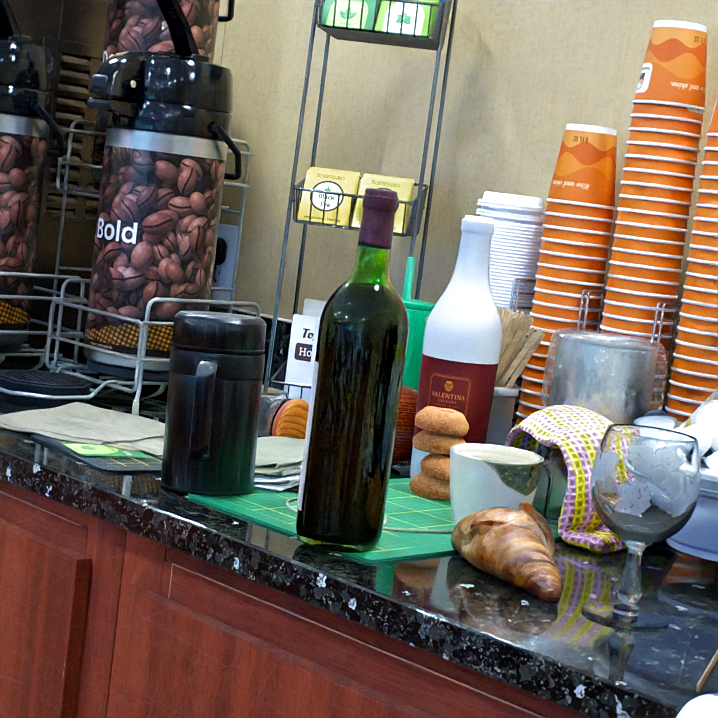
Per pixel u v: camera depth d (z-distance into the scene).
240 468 1.428
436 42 1.880
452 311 1.581
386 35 1.839
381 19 1.844
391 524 1.397
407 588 1.188
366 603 1.172
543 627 1.126
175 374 1.425
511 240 1.796
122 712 1.398
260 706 1.267
